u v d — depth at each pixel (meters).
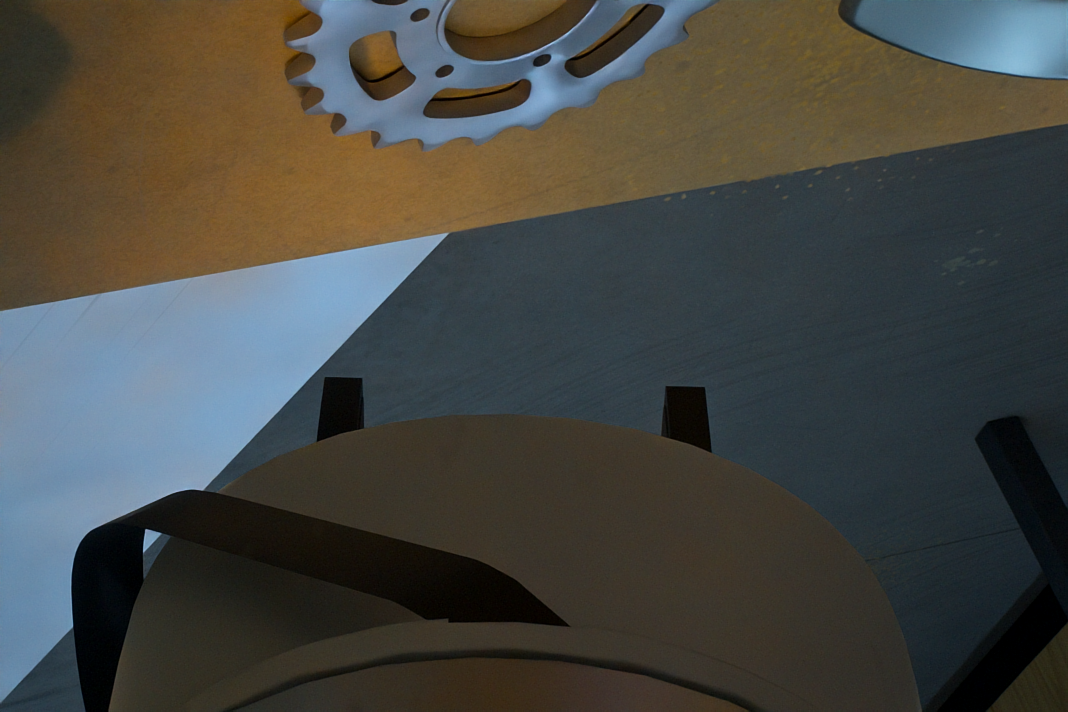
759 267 2.389
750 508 0.231
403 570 0.203
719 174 0.443
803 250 2.385
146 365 0.634
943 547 3.156
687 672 0.189
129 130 0.380
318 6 0.361
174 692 0.219
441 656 0.189
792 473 2.826
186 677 0.220
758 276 2.403
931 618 3.366
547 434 0.236
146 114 0.378
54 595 0.730
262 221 0.412
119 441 0.664
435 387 2.403
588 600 0.213
